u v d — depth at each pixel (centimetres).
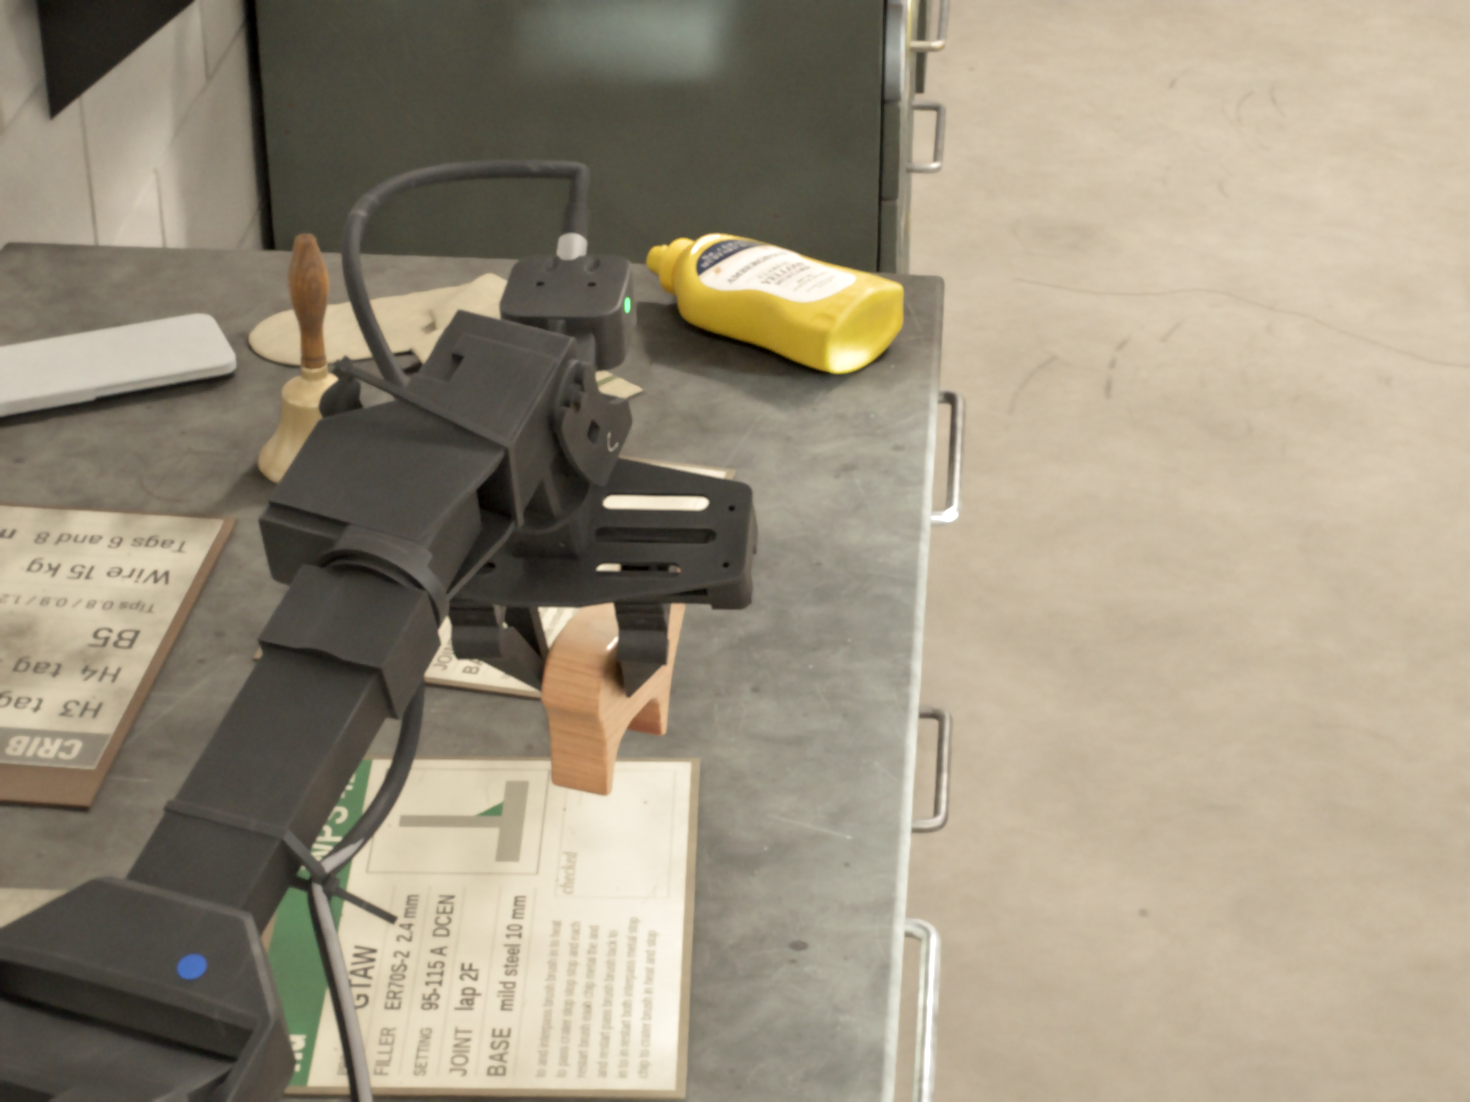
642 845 170.0
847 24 311.0
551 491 113.2
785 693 183.4
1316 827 302.3
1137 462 364.7
